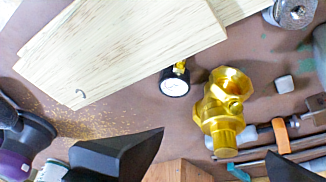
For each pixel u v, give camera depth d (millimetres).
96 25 160
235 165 439
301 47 208
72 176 95
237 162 447
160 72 268
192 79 269
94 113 370
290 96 267
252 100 284
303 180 97
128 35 163
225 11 156
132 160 106
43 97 356
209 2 144
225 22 162
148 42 165
